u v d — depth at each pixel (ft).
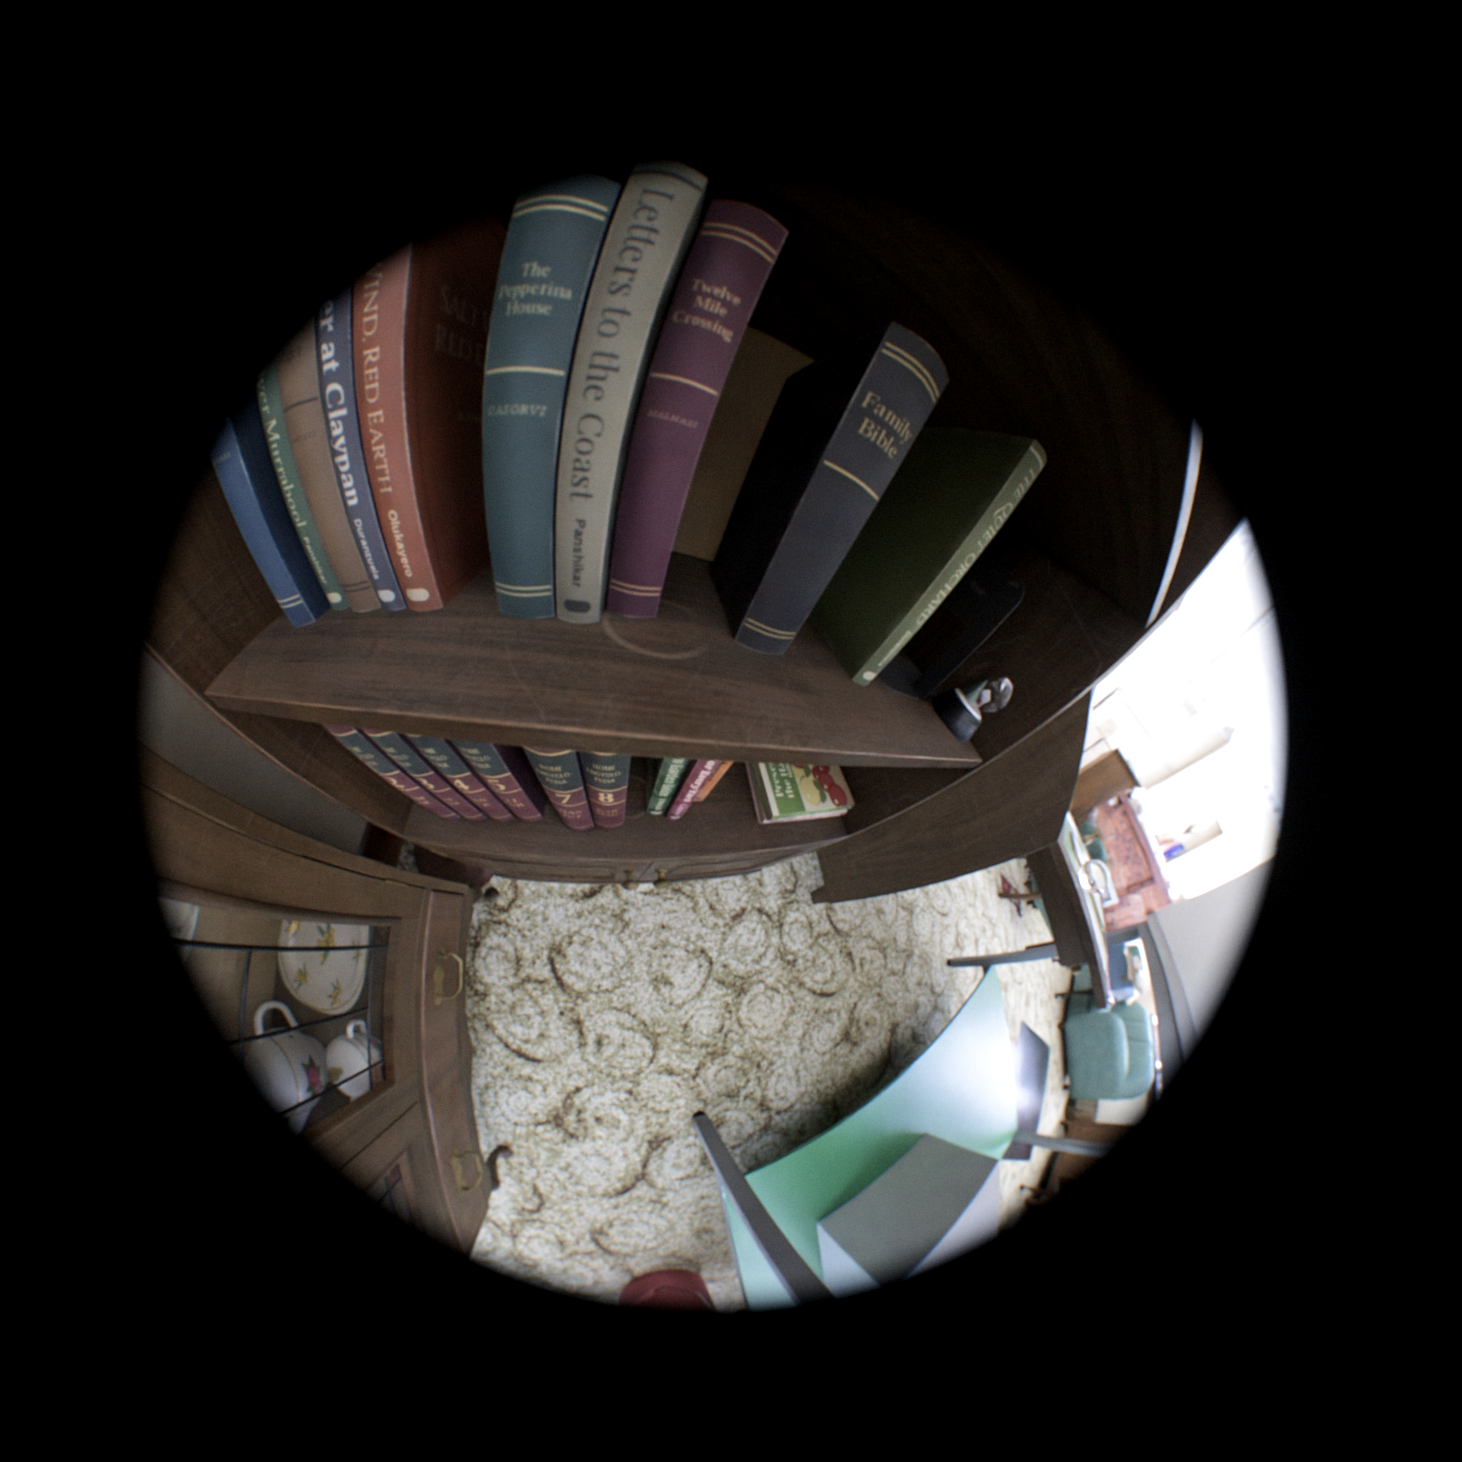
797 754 0.414
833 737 0.450
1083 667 0.379
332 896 0.304
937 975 2.238
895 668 0.862
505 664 0.309
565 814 0.826
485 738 0.275
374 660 0.219
